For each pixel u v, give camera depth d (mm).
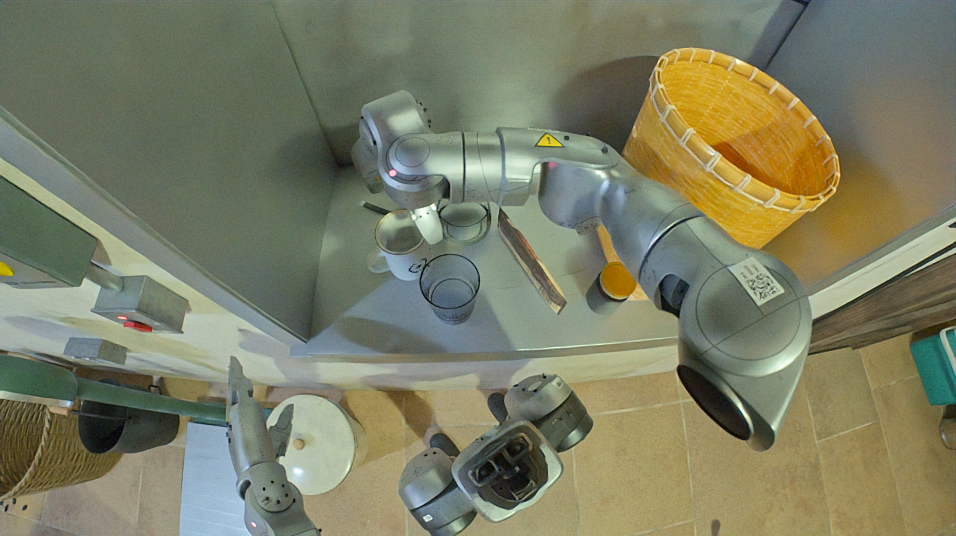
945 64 206
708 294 161
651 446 1117
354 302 567
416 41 459
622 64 498
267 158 412
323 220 617
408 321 556
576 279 590
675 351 842
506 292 579
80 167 155
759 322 139
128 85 184
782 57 424
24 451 812
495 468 378
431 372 857
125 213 199
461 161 264
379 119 266
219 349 645
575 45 471
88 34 144
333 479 821
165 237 239
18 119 113
